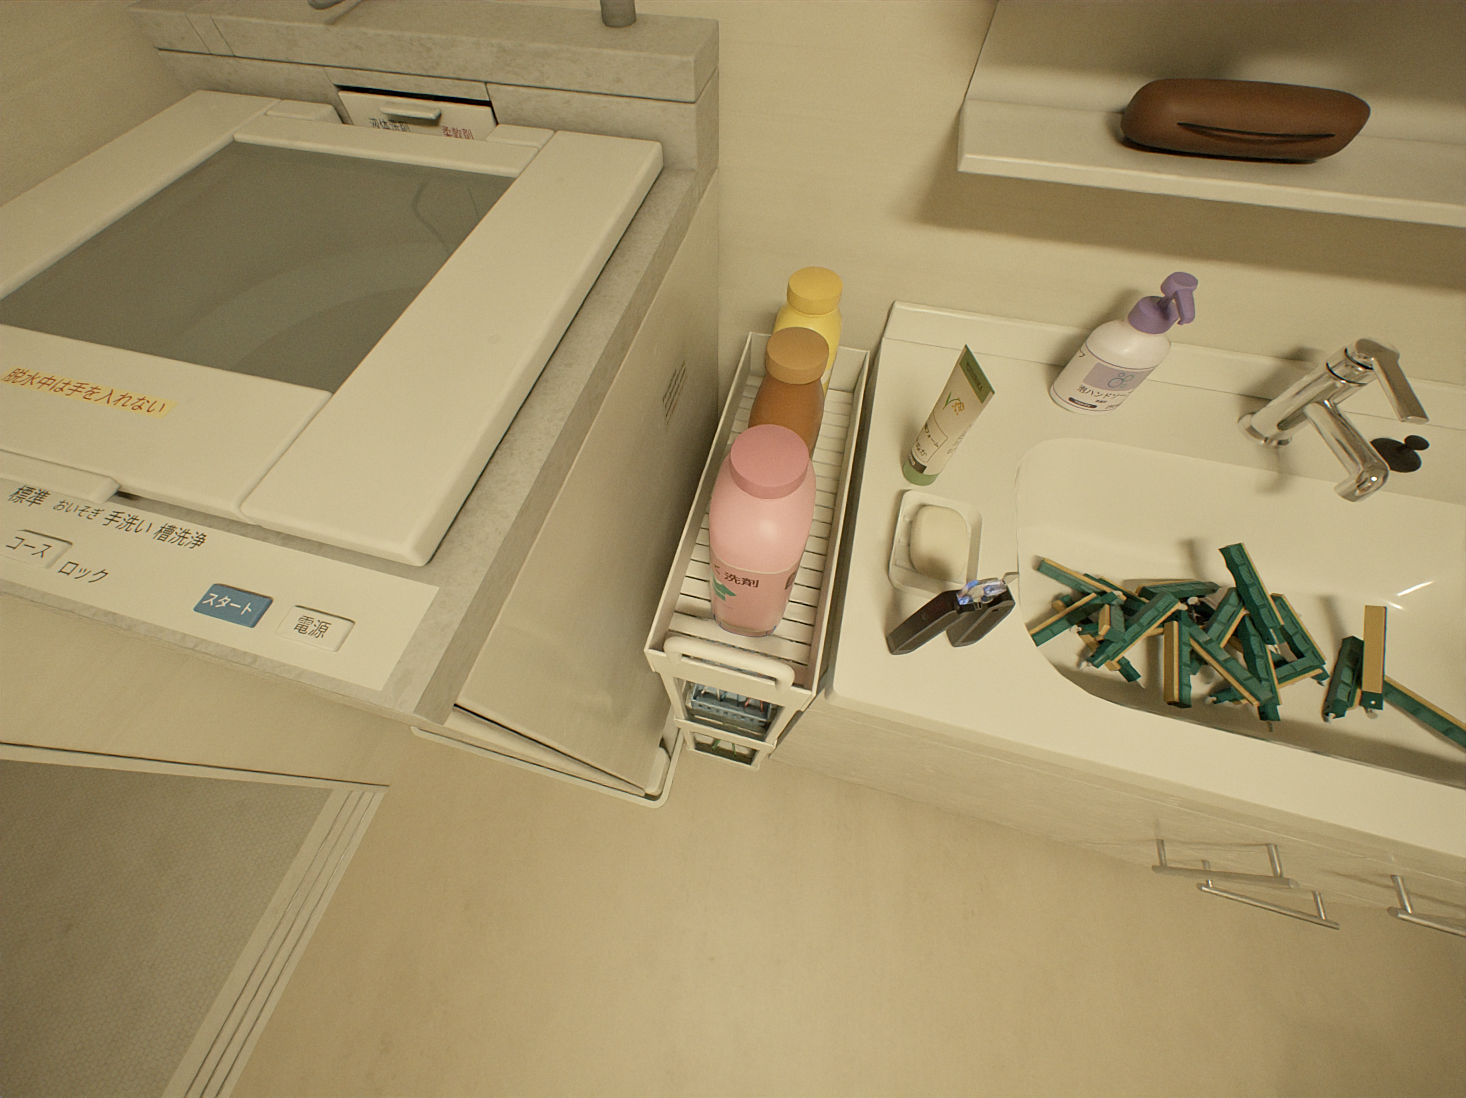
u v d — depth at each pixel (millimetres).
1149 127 385
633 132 454
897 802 1118
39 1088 918
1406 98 391
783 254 628
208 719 729
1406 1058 907
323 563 274
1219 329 571
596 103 442
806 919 1020
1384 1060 906
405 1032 947
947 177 516
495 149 446
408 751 1187
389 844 1095
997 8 407
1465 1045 914
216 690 732
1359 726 552
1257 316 550
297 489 269
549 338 336
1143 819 644
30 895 1061
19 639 525
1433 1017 933
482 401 298
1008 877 1048
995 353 652
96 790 1157
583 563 403
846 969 980
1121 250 531
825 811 1112
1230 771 416
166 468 277
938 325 640
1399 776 412
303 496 267
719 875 1058
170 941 1019
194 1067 927
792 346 411
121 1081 920
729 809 1117
